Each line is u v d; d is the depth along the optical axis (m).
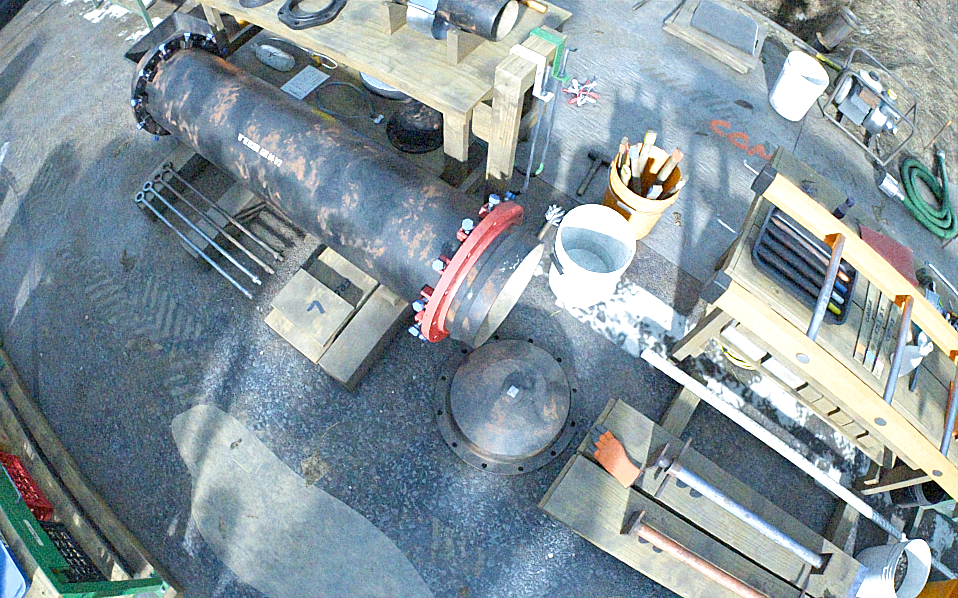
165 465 1.996
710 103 2.827
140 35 3.039
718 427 2.129
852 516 1.870
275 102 2.007
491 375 2.036
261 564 1.870
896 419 1.005
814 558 1.643
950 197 2.742
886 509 1.951
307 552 1.903
